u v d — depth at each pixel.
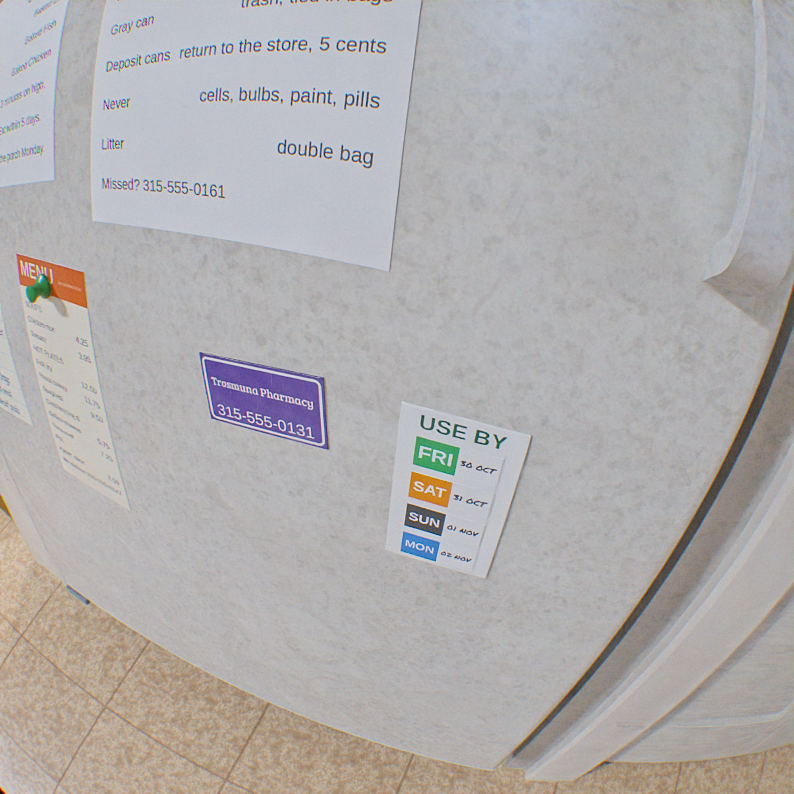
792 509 0.286
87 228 0.312
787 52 0.110
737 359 0.225
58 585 0.842
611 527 0.300
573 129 0.201
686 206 0.200
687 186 0.195
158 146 0.263
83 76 0.249
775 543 0.304
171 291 0.314
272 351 0.312
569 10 0.171
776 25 0.105
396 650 0.444
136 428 0.399
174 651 0.670
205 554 0.462
